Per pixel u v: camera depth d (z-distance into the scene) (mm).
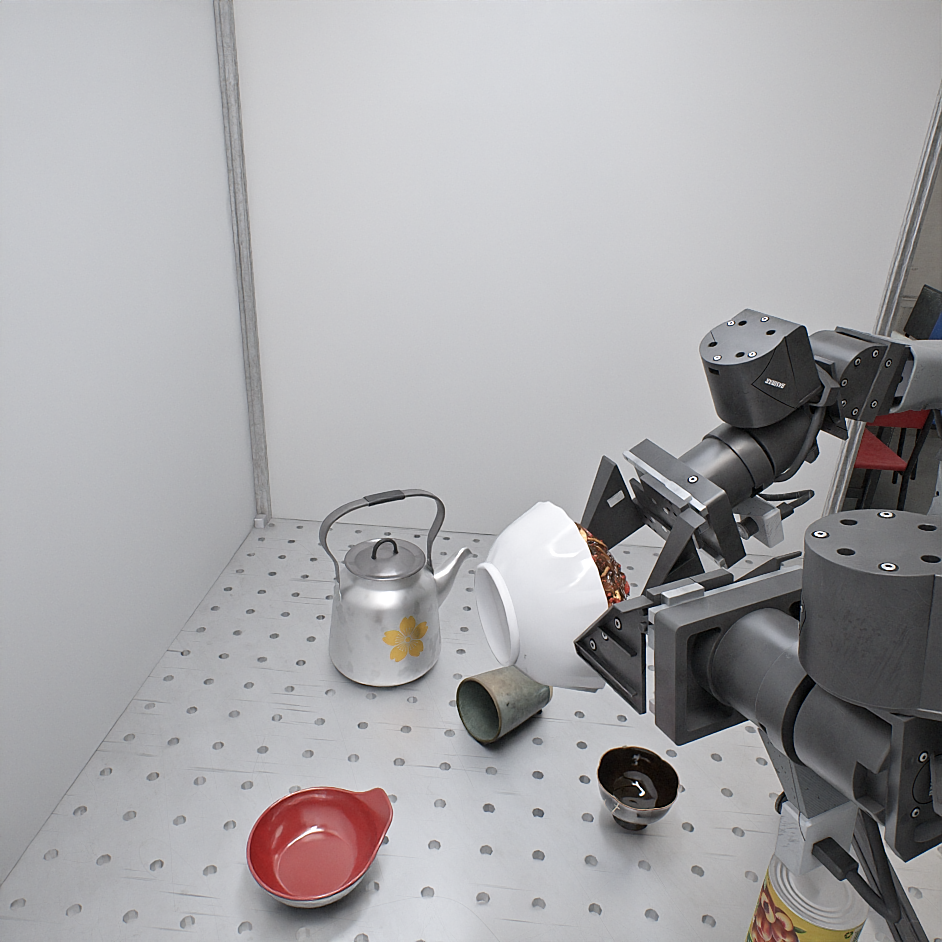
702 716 403
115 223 784
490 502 1275
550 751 851
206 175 996
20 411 654
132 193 813
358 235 1106
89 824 737
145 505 894
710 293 1103
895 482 3417
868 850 726
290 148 1063
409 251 1111
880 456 2487
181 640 1001
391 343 1171
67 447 727
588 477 1242
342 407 1223
